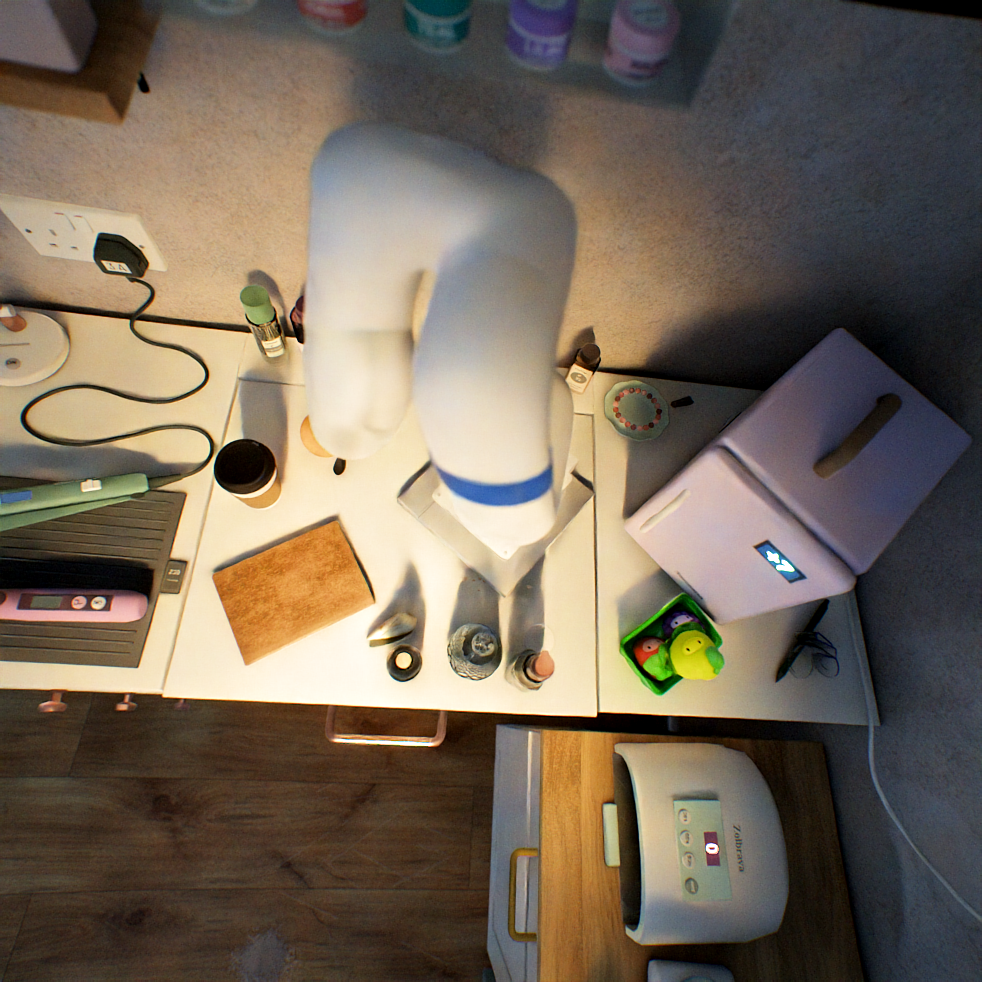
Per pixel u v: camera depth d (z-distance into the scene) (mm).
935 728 697
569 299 769
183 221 673
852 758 820
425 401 320
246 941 1189
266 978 1173
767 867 699
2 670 645
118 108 404
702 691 735
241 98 533
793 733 949
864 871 787
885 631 781
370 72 505
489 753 1370
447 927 1239
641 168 581
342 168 321
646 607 765
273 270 742
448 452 350
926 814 702
